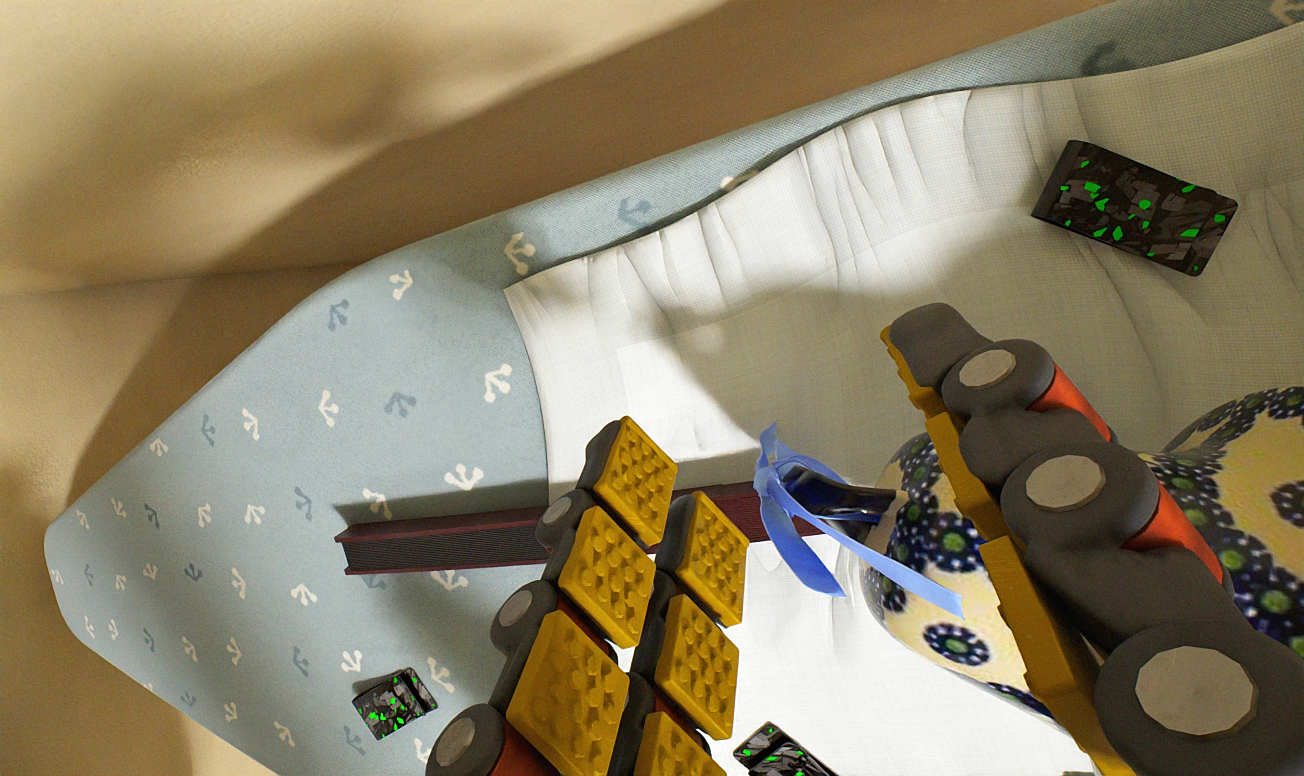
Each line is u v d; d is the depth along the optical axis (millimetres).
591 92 469
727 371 222
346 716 341
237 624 385
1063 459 58
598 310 246
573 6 308
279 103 334
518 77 394
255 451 361
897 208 189
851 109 197
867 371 198
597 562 106
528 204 268
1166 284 152
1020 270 172
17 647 522
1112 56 155
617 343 243
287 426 345
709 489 221
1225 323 144
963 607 116
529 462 269
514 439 272
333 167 488
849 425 202
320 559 341
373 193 620
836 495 142
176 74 269
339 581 335
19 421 586
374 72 328
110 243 526
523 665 91
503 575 280
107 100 273
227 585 387
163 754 600
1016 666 111
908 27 499
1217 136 142
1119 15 155
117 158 344
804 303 207
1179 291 150
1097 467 54
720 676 106
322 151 440
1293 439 102
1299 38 129
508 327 270
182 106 303
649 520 122
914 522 129
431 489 298
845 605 205
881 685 199
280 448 350
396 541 289
